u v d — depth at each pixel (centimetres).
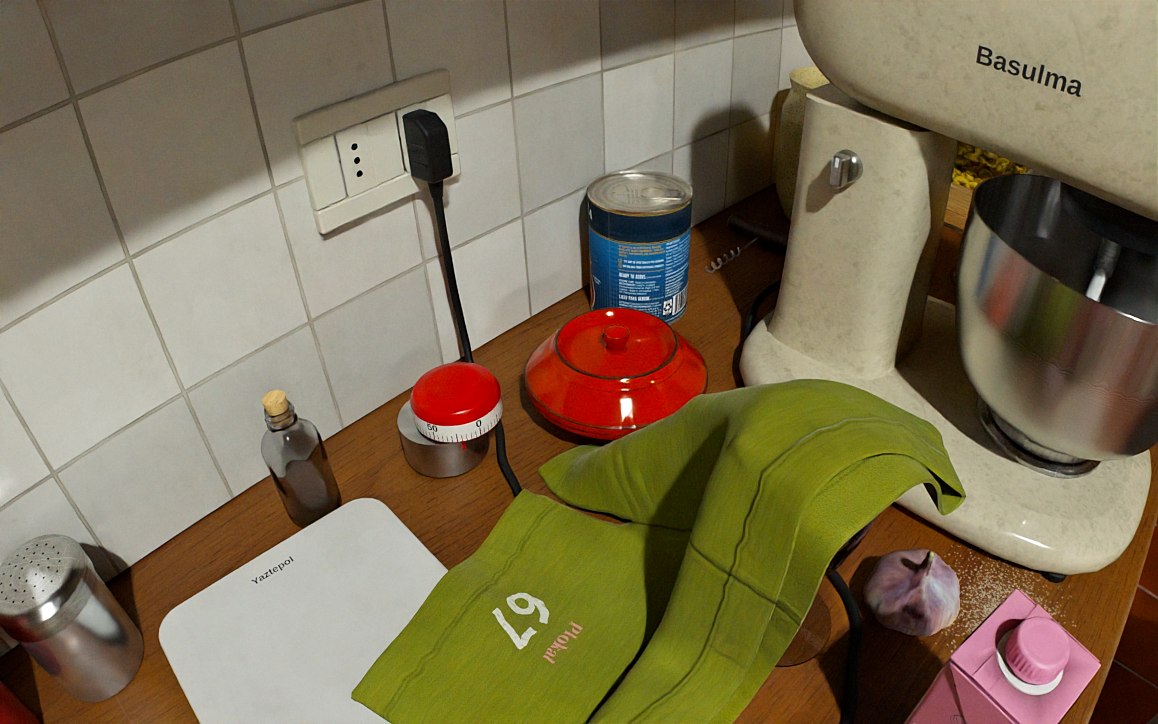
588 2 52.0
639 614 42.4
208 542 48.6
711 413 37.4
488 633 39.9
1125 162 29.5
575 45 53.5
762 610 33.0
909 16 34.1
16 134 29.4
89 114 31.8
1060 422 37.7
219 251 41.8
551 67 53.0
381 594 42.8
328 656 39.8
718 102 70.0
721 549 33.3
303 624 41.4
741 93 72.0
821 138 44.2
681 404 50.4
